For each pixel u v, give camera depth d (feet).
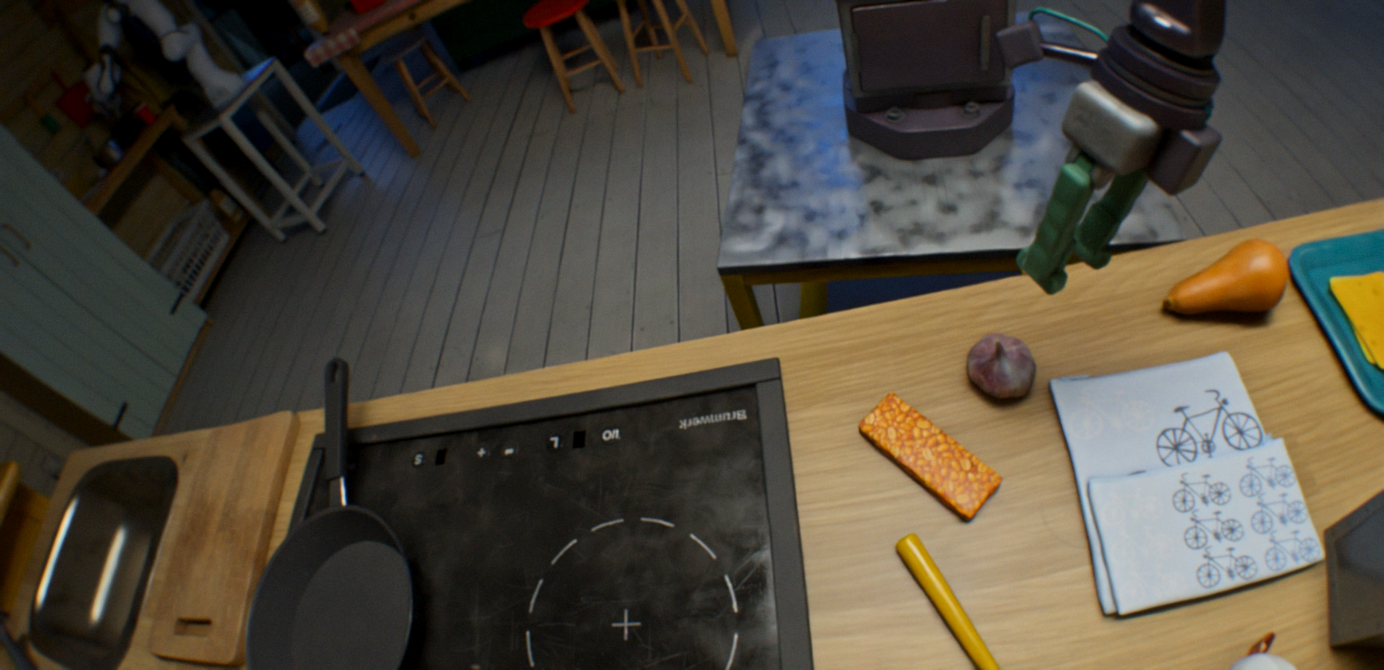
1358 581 0.803
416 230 7.611
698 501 1.578
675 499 1.600
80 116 6.821
